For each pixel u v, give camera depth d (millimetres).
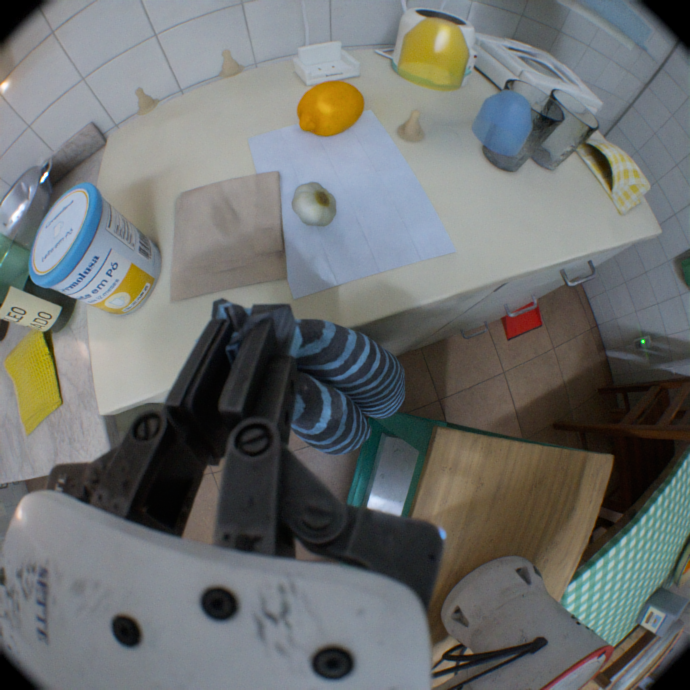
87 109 264
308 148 315
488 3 234
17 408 279
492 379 1169
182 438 68
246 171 311
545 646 116
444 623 252
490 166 316
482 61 329
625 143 594
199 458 75
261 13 248
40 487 1039
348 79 346
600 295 1132
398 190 305
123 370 272
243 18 247
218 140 322
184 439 68
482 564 281
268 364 89
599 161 328
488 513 293
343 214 299
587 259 414
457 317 588
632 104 427
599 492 291
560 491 294
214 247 289
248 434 64
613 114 533
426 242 294
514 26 286
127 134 337
